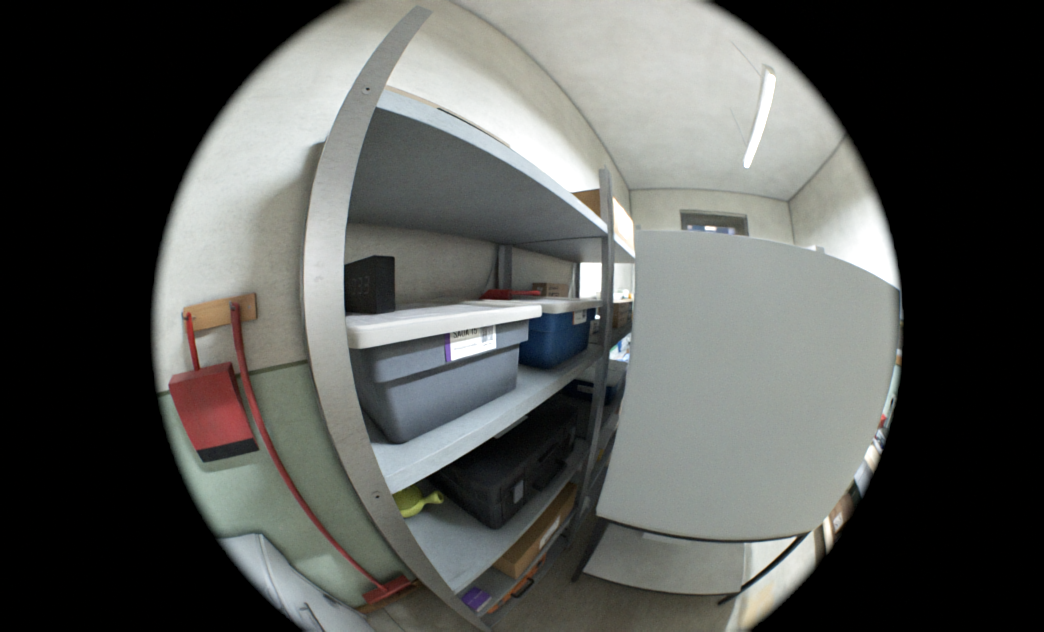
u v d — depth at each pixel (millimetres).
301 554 220
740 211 2268
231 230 173
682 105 1066
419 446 243
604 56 775
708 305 391
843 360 154
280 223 298
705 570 443
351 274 367
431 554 337
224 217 139
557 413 736
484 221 592
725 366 378
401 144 197
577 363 583
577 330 631
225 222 147
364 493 154
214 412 123
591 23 459
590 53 772
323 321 133
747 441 339
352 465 149
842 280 145
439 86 527
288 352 367
